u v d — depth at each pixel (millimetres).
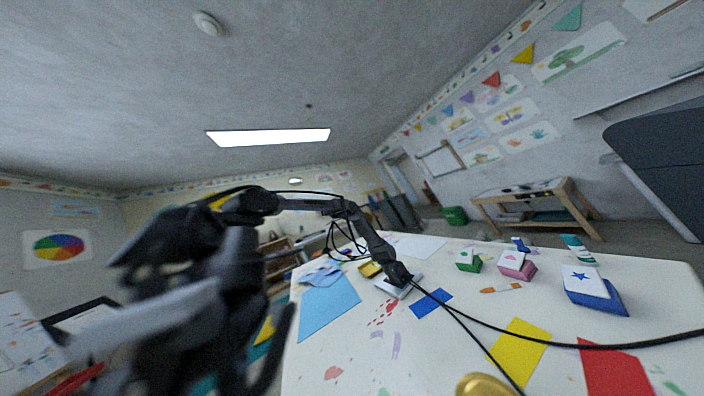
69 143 1066
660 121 351
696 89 817
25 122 865
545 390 193
